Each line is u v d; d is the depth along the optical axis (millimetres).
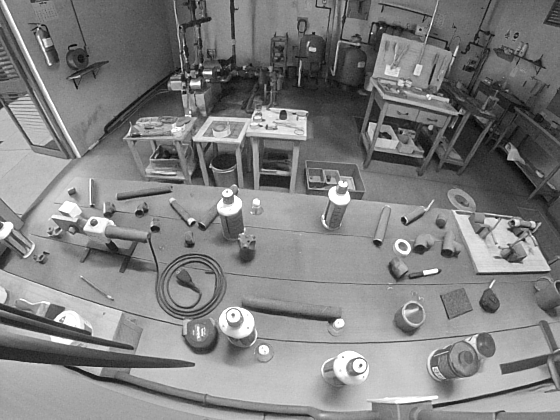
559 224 1939
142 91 3507
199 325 520
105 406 150
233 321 413
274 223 797
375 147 2374
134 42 2953
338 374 387
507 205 2240
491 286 620
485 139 3411
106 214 766
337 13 3471
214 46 4073
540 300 573
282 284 652
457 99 2067
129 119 3079
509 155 2698
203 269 668
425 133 2788
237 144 1709
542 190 2197
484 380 447
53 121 1982
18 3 1181
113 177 2197
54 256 632
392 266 677
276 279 662
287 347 535
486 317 570
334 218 749
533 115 2355
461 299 611
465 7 2940
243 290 633
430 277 673
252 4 3454
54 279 578
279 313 595
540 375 429
